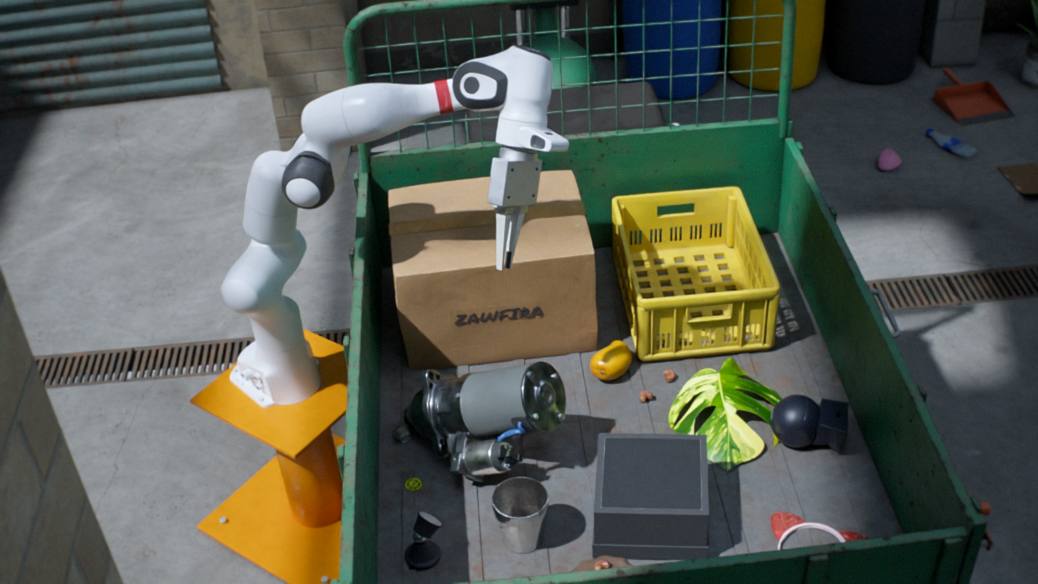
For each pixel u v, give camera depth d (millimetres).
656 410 2486
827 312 2572
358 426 2117
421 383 2596
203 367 3556
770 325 2561
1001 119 4436
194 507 3104
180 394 3463
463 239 2557
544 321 2580
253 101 4873
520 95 2170
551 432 2454
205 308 3784
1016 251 3772
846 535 2170
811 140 4378
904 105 4552
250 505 3084
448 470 2385
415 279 2481
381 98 2268
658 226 2864
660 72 4598
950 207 3989
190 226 4165
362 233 2579
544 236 2548
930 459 2002
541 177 2733
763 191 2884
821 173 4197
